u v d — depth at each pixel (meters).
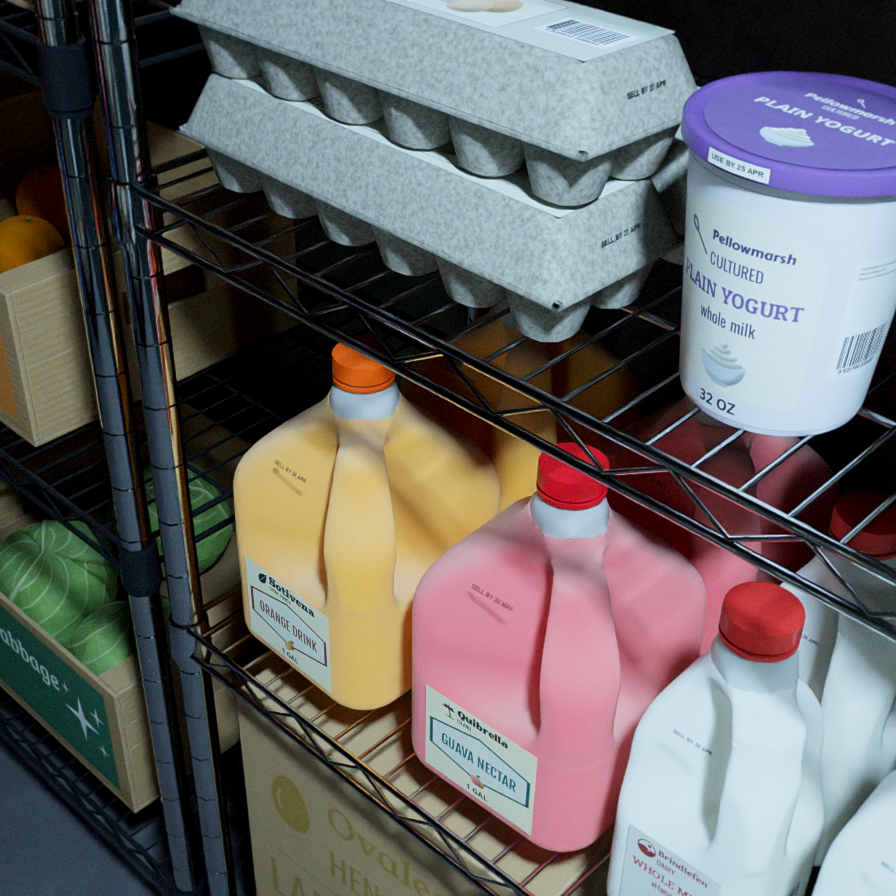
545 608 0.827
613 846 0.807
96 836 1.557
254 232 1.237
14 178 1.483
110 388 0.959
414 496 0.935
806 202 0.537
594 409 1.046
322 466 0.926
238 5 0.727
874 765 0.820
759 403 0.604
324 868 1.101
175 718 1.169
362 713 1.049
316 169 0.730
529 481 0.992
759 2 0.999
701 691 0.736
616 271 0.661
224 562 1.688
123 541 1.044
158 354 0.895
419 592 0.854
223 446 1.659
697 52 1.054
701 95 0.589
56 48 0.812
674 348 1.201
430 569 0.856
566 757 0.808
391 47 0.662
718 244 0.572
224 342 1.269
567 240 0.637
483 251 0.661
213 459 1.692
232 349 1.280
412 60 0.654
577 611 0.776
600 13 0.664
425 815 0.896
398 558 0.947
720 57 1.042
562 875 0.930
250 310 1.276
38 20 0.808
